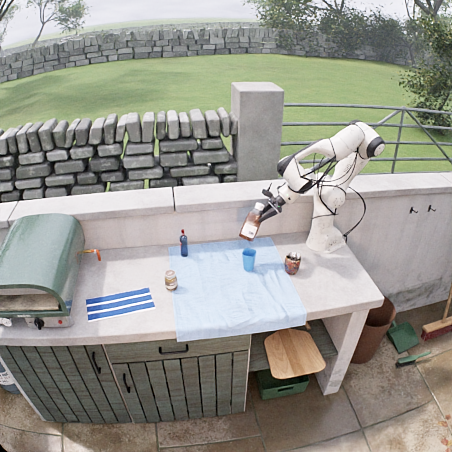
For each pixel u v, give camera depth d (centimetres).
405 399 203.6
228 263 184.6
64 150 330.8
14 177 343.1
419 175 224.5
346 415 198.6
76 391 165.0
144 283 170.4
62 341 139.9
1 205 182.0
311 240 195.4
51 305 136.8
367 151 162.5
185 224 194.4
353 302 160.9
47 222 163.5
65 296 136.6
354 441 181.6
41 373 154.1
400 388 212.0
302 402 209.2
